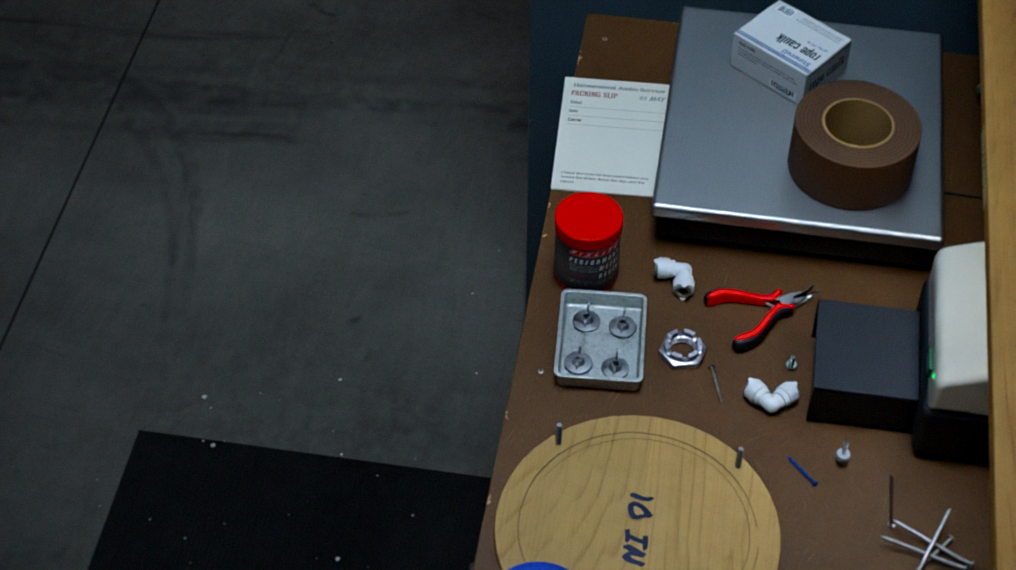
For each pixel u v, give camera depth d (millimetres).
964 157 2125
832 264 2008
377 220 3288
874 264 2009
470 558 2799
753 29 2092
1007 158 1555
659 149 2128
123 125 3456
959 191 2086
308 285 3181
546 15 2528
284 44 3617
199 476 2899
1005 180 1537
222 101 3502
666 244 2028
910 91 2096
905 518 1780
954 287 1803
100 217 3291
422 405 3002
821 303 1890
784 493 1800
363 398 3011
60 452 2933
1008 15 1685
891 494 1730
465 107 3492
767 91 2095
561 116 2165
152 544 2811
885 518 1779
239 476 2899
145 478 2896
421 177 3363
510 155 3403
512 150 3412
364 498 2872
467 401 3008
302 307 3146
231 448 2939
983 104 1610
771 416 1865
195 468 2911
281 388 3025
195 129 3449
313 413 2990
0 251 3234
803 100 1982
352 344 3090
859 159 1920
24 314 3133
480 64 3577
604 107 2176
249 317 3130
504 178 3362
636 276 1995
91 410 2992
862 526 1773
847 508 1787
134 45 3614
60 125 3456
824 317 1877
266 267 3209
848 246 1982
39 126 3454
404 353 3077
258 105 3495
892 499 1737
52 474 2904
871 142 2018
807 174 1960
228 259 3222
